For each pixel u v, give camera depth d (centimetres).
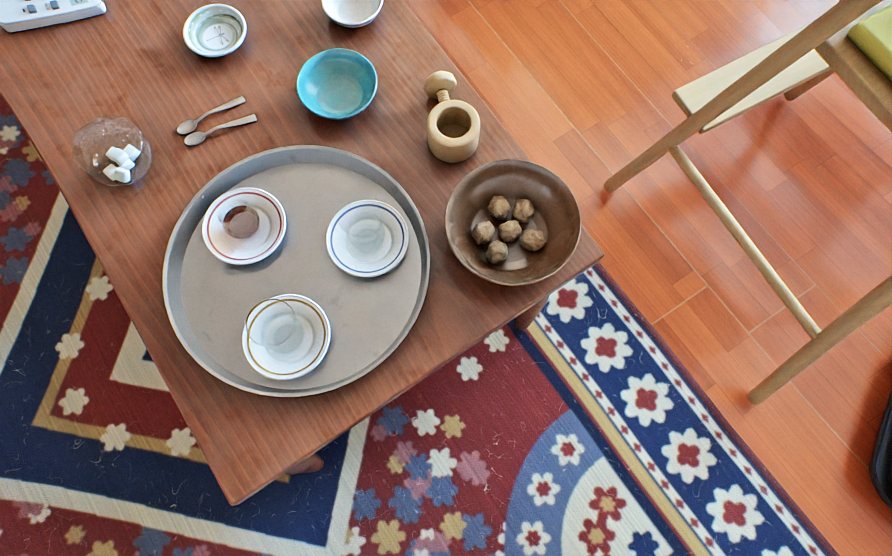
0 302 129.2
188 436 120.9
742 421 122.1
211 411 77.8
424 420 121.6
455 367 124.7
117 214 85.9
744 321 128.1
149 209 86.1
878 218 134.8
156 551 114.7
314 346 78.8
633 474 118.5
